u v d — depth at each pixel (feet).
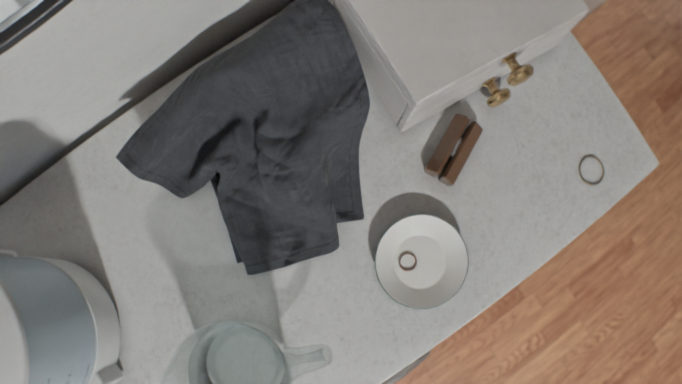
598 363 5.095
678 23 5.637
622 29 5.604
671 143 5.423
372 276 2.229
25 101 1.830
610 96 2.344
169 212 2.260
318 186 2.109
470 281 2.227
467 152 2.226
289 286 2.222
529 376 5.083
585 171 2.293
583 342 5.127
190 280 2.222
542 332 5.144
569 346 5.122
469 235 2.253
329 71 2.094
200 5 2.050
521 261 2.239
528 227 2.258
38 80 1.778
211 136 2.210
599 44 5.571
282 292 2.218
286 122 2.127
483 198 2.274
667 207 5.322
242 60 1.991
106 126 2.311
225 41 2.455
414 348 2.189
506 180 2.286
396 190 2.277
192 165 2.226
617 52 5.562
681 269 5.228
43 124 2.054
